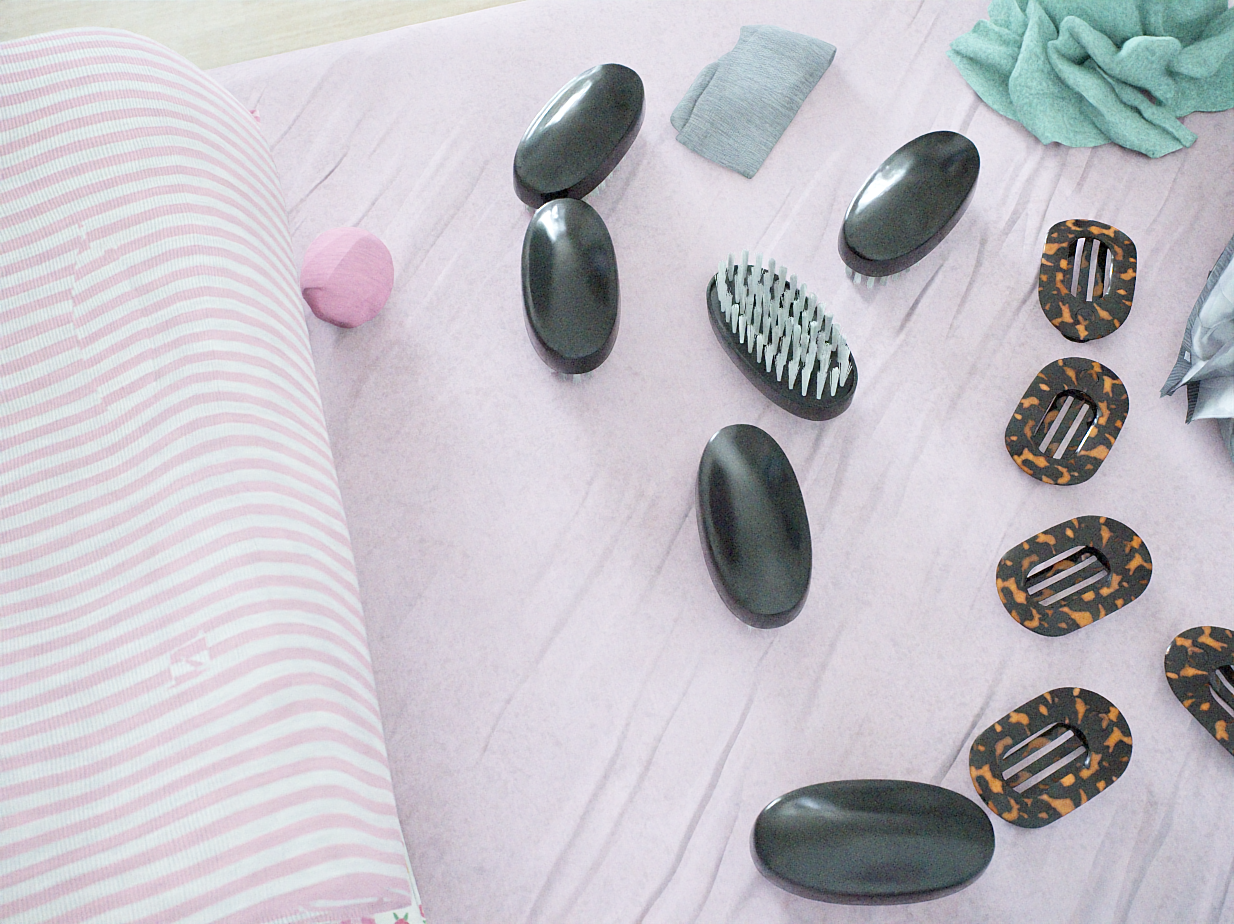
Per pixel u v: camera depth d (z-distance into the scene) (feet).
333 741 1.974
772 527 2.853
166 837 1.932
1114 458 3.116
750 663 2.909
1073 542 2.967
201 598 2.042
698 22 3.717
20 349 2.298
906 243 3.215
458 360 3.240
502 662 2.911
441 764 2.812
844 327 3.281
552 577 2.999
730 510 2.883
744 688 2.884
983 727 2.840
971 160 3.321
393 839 2.110
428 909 2.683
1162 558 3.007
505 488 3.094
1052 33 3.553
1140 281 3.328
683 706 2.866
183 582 2.066
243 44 6.153
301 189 3.469
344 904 2.080
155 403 2.204
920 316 3.295
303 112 3.583
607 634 2.937
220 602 2.029
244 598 2.021
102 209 2.312
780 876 2.578
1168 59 3.461
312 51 3.712
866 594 2.977
